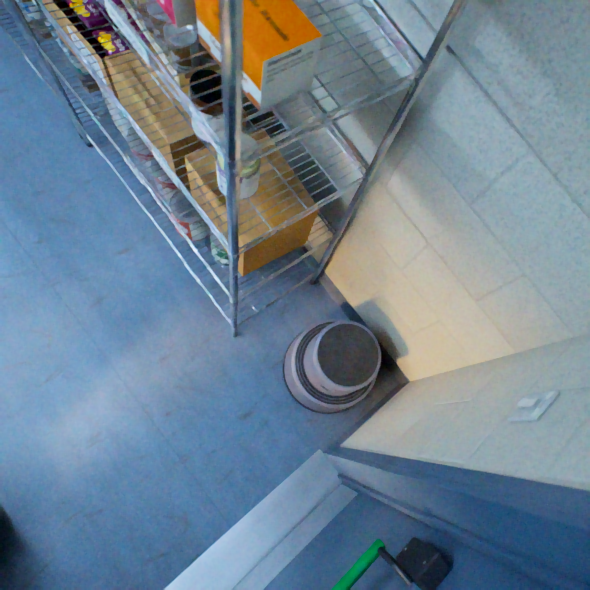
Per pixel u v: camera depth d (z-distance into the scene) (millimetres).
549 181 799
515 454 698
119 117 1624
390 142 1012
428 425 1157
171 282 1822
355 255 1601
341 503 1540
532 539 582
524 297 1032
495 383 1079
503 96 771
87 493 1515
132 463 1583
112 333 1691
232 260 982
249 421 1754
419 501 964
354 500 1478
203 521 1598
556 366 903
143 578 1494
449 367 1540
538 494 556
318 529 1466
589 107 672
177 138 1157
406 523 1067
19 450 1493
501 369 1146
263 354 1853
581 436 615
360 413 1909
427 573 770
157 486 1586
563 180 776
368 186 1270
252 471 1701
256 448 1731
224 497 1643
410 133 1007
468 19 740
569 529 482
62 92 1590
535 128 760
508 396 942
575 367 833
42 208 1750
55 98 1904
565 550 522
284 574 1327
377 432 1486
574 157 736
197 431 1682
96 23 1302
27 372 1567
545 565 601
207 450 1673
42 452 1510
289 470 1746
